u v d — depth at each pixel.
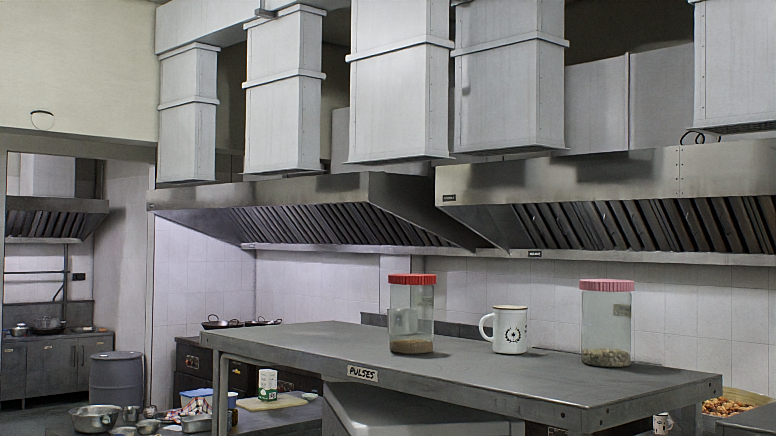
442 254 5.716
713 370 4.393
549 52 3.662
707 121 2.971
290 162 4.121
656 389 1.264
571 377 1.366
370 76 3.654
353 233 6.279
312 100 4.145
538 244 5.046
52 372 8.274
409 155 3.433
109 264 8.925
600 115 4.441
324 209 6.383
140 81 5.211
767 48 2.817
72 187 8.652
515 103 3.674
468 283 5.790
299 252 7.402
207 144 4.976
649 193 3.710
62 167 8.581
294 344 1.743
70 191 8.637
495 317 1.646
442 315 5.978
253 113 4.408
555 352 1.673
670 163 3.636
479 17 3.860
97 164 9.281
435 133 3.417
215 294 7.643
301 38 4.102
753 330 4.235
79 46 4.938
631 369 1.461
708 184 3.497
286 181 5.468
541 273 5.298
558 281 5.193
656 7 4.724
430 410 1.592
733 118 2.898
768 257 3.991
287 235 7.116
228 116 5.665
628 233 4.489
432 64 3.407
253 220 7.288
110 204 8.957
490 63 3.797
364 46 3.694
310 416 4.026
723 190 3.445
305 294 7.309
